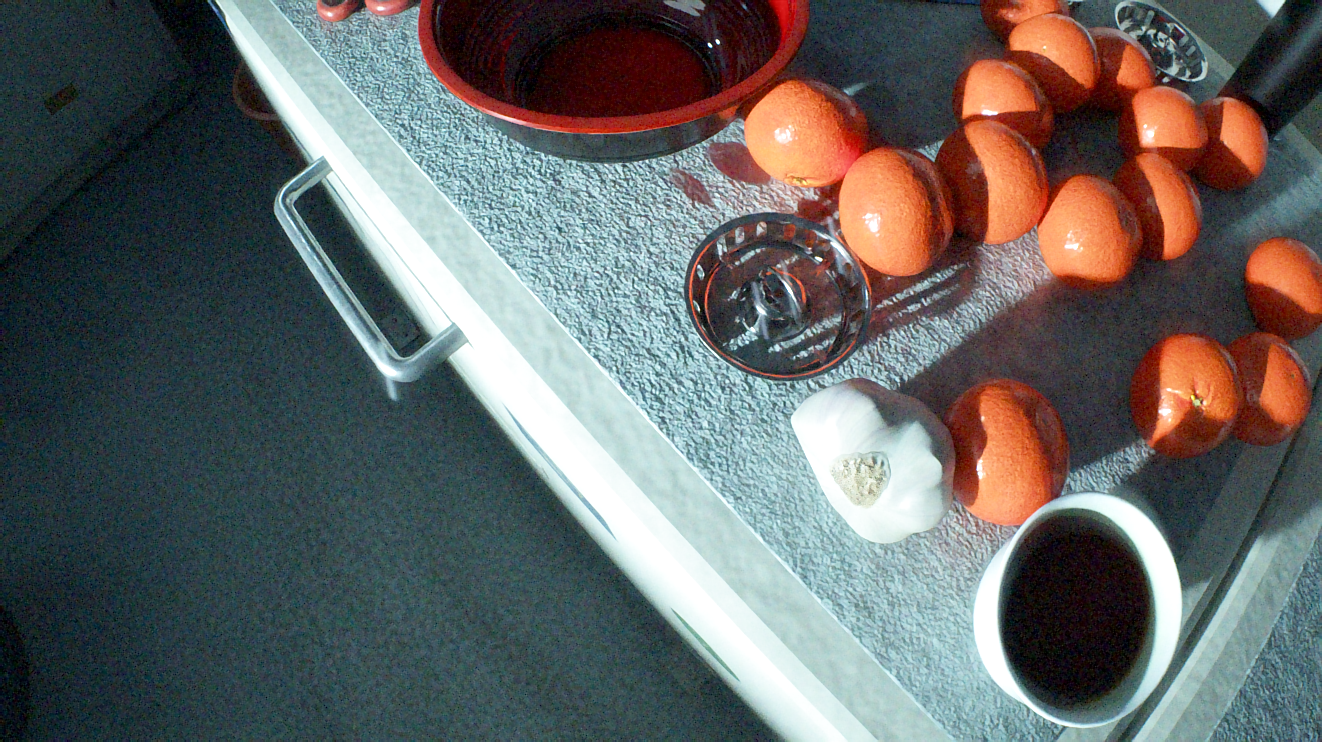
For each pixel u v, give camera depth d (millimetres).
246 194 1109
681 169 357
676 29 389
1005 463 250
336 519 907
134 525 893
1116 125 379
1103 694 221
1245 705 250
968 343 322
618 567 863
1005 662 214
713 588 286
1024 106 315
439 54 296
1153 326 326
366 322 344
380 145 368
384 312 1020
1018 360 319
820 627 277
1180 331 325
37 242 1093
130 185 1132
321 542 895
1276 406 260
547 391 316
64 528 885
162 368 988
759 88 288
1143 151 334
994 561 248
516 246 341
